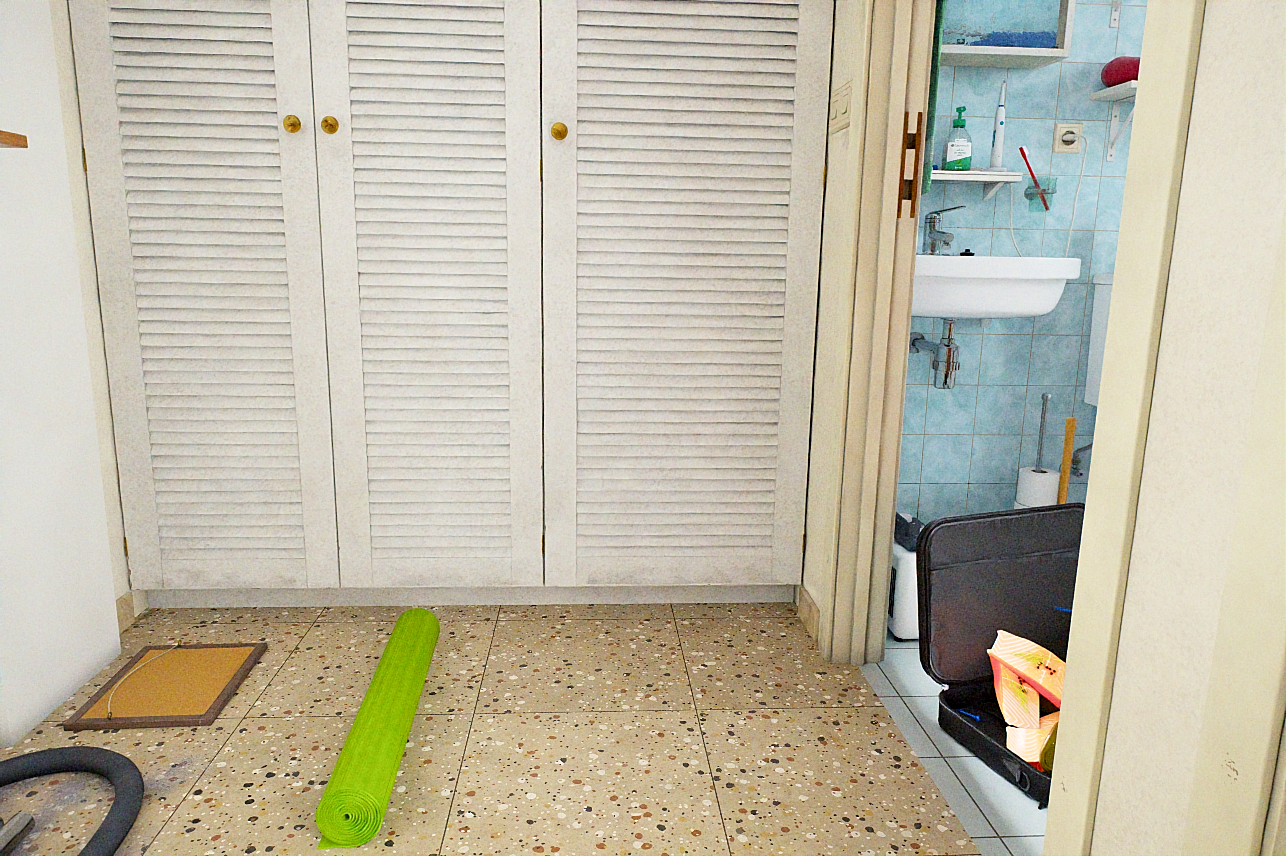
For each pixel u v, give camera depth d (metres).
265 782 1.331
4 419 1.392
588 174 1.784
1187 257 0.720
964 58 2.262
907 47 1.514
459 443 1.867
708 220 1.812
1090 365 2.492
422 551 1.915
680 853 1.190
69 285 1.565
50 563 1.513
